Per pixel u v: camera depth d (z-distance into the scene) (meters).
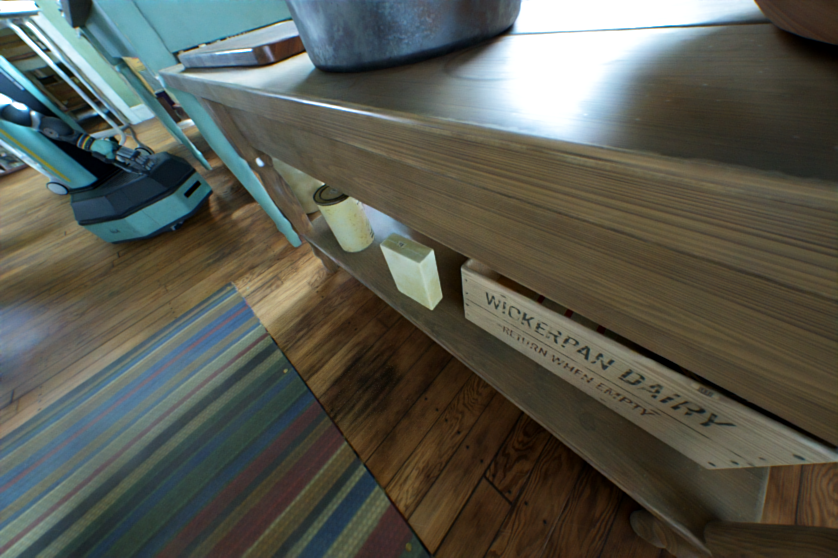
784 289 0.106
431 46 0.172
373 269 0.647
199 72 0.369
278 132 0.399
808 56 0.093
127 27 0.554
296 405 0.658
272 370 0.732
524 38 0.179
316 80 0.205
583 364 0.351
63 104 3.788
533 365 0.439
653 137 0.077
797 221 0.059
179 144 2.341
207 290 1.004
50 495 0.620
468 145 0.108
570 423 0.379
